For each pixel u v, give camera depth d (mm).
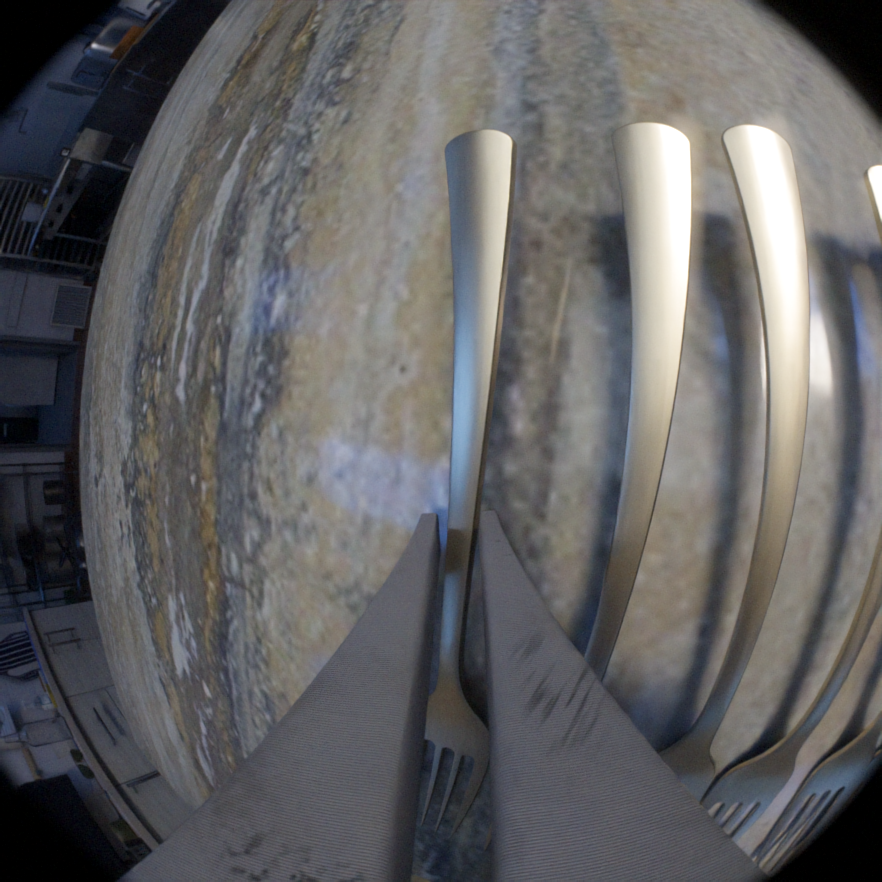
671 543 82
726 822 63
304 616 135
